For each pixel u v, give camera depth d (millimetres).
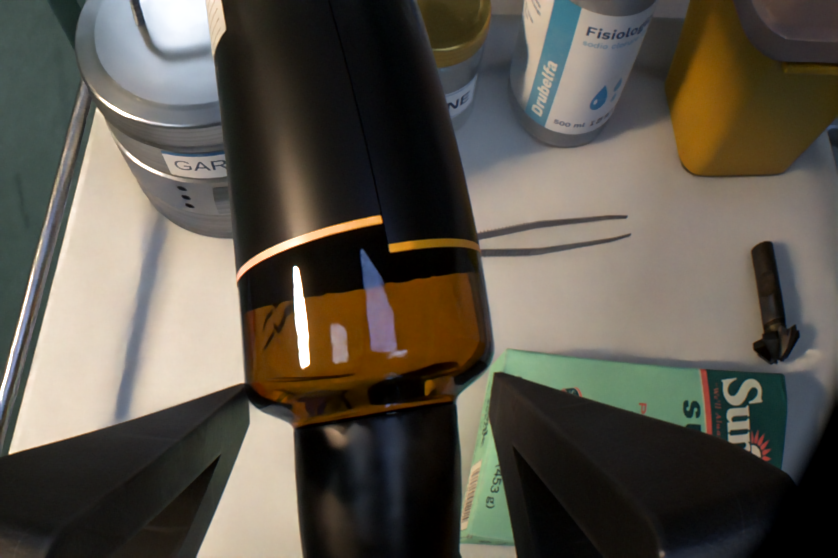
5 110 1689
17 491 79
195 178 348
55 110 1639
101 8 366
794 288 240
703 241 285
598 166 338
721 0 243
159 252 414
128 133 341
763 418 194
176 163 340
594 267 310
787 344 214
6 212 1530
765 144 256
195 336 378
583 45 285
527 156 360
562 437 73
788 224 260
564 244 324
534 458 83
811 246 245
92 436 101
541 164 354
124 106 328
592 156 342
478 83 397
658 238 300
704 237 286
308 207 118
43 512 73
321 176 119
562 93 318
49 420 377
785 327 220
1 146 1634
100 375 383
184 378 366
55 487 80
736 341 247
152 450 94
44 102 1663
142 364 379
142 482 86
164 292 399
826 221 245
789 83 213
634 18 259
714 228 285
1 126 1666
